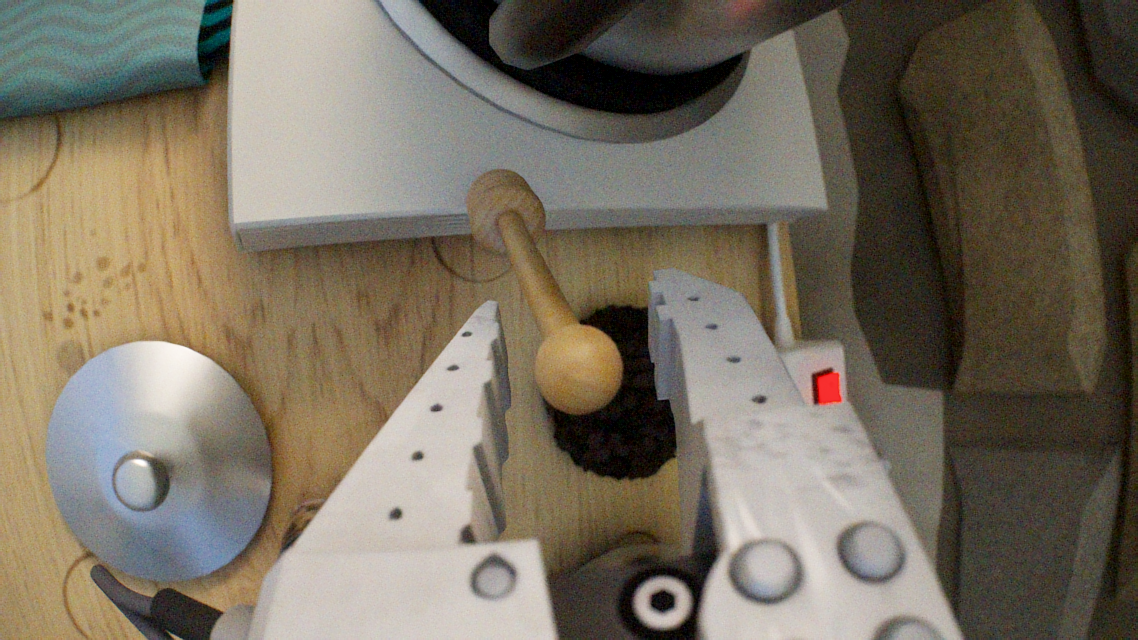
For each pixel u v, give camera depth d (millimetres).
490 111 190
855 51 376
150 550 161
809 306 441
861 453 51
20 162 148
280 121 154
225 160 194
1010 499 292
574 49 88
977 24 276
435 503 64
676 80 212
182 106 184
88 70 148
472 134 187
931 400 358
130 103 173
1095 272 240
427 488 66
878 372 386
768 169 261
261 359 200
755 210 260
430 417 78
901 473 371
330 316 214
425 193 178
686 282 106
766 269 339
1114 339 241
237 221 148
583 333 75
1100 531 238
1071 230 246
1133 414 225
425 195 178
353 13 166
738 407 72
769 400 73
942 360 352
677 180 231
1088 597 241
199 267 188
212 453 175
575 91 192
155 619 57
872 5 352
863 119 374
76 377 156
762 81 264
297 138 157
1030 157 261
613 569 52
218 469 176
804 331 447
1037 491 275
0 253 145
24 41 136
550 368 74
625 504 280
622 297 284
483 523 73
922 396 363
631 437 268
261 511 189
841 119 389
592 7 75
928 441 354
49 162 155
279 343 204
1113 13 194
